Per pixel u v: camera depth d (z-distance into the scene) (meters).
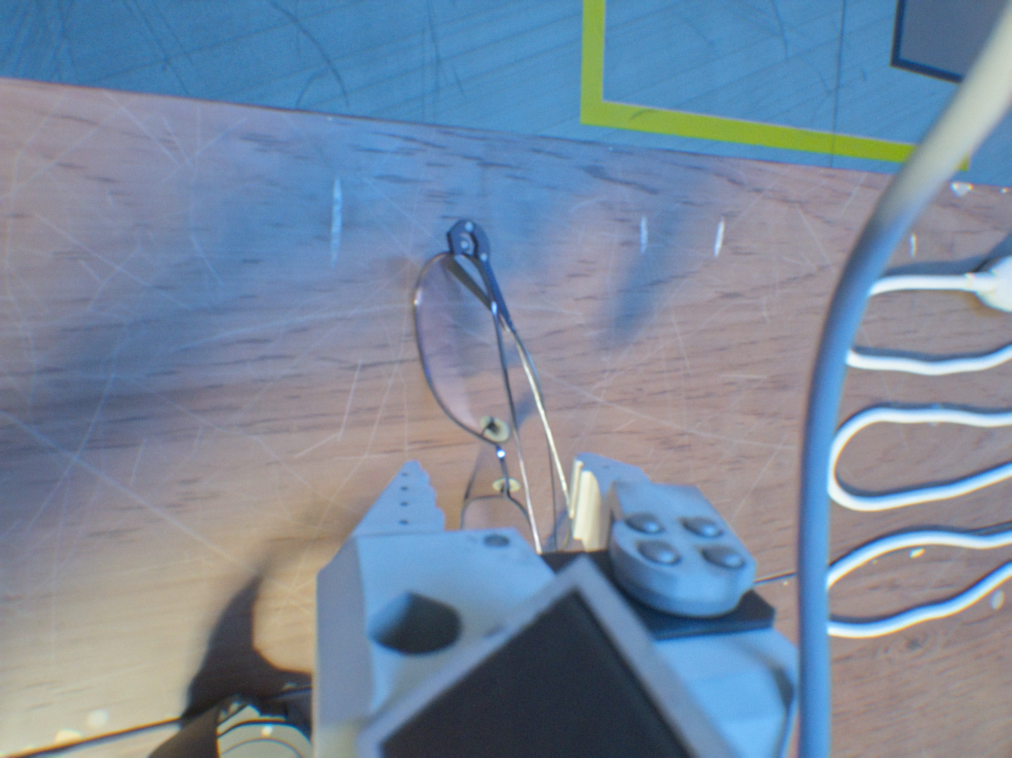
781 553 0.281
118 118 0.162
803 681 0.083
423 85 0.937
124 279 0.167
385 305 0.195
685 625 0.094
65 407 0.166
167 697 0.186
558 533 0.232
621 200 0.224
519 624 0.066
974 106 0.054
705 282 0.243
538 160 0.209
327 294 0.188
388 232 0.193
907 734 0.338
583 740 0.052
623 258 0.227
